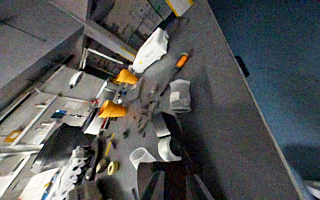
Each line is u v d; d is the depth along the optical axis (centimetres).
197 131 20.7
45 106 185.4
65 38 253.2
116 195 30.1
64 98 223.6
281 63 77.3
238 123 16.2
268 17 102.7
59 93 222.9
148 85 52.3
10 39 185.7
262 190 11.6
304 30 76.3
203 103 22.8
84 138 128.5
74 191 36.8
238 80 19.4
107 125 71.0
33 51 203.4
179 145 17.4
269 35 93.6
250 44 103.4
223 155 15.7
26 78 205.3
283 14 93.2
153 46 51.8
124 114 58.2
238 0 150.7
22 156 163.3
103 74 657.5
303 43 73.3
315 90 59.4
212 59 27.2
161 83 42.6
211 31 33.6
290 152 55.8
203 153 18.0
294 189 10.2
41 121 189.2
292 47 76.9
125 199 26.7
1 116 138.9
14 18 197.6
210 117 20.1
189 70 32.4
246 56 100.5
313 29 72.8
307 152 52.0
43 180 173.6
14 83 183.7
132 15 490.5
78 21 291.3
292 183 10.6
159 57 55.0
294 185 10.4
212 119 19.6
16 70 180.0
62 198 44.2
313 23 74.4
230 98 19.0
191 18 51.9
